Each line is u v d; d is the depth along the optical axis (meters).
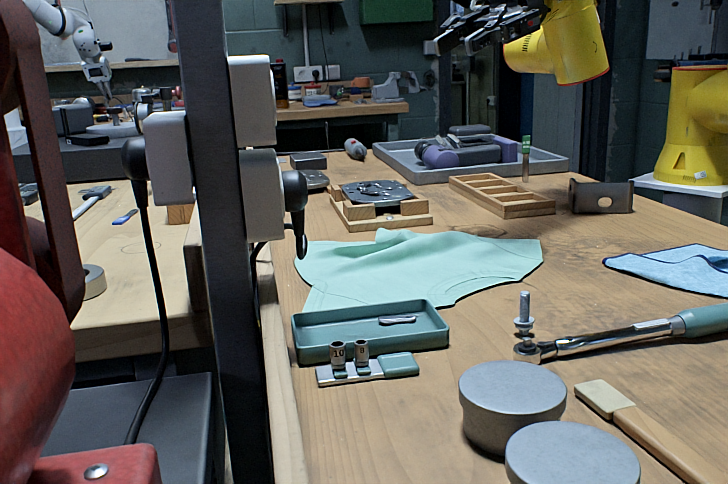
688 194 1.222
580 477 0.372
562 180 1.313
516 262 0.835
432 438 0.481
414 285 0.774
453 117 6.716
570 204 1.090
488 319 0.680
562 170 1.382
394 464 0.453
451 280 0.784
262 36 3.282
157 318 0.630
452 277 0.793
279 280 0.827
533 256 0.854
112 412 0.539
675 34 3.177
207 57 0.526
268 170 0.545
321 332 0.663
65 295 0.406
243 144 0.536
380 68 3.437
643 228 0.965
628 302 0.704
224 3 3.204
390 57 3.430
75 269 0.434
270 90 0.527
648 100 3.677
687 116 1.184
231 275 0.583
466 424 0.477
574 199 1.059
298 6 3.272
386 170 1.514
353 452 0.469
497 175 1.358
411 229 1.023
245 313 0.596
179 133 0.523
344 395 0.546
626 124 3.792
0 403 0.252
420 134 3.581
